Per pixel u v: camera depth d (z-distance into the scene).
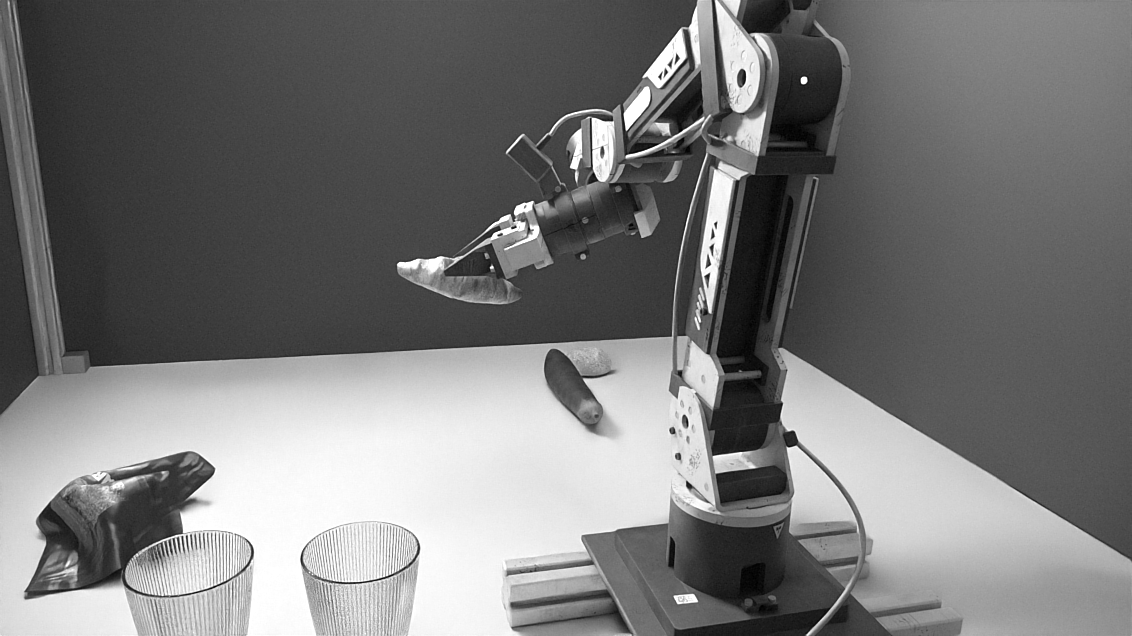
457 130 1.309
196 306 1.278
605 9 1.319
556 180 0.829
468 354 1.373
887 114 1.156
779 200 0.613
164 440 1.022
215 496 0.891
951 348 1.054
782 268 0.619
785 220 0.622
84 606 0.705
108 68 1.165
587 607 0.705
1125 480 0.828
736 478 0.633
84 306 1.238
